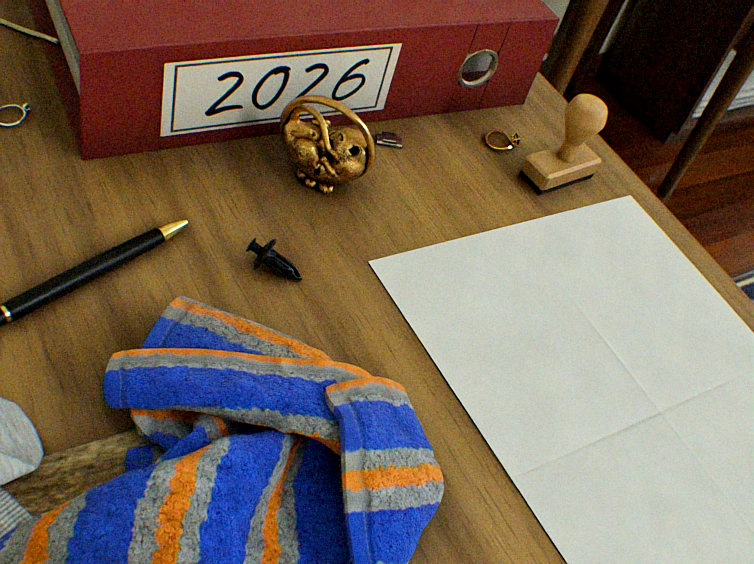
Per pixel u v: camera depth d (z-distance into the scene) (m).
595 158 0.571
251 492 0.349
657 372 0.478
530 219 0.541
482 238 0.518
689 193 2.094
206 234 0.471
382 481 0.359
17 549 0.316
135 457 0.366
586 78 2.327
